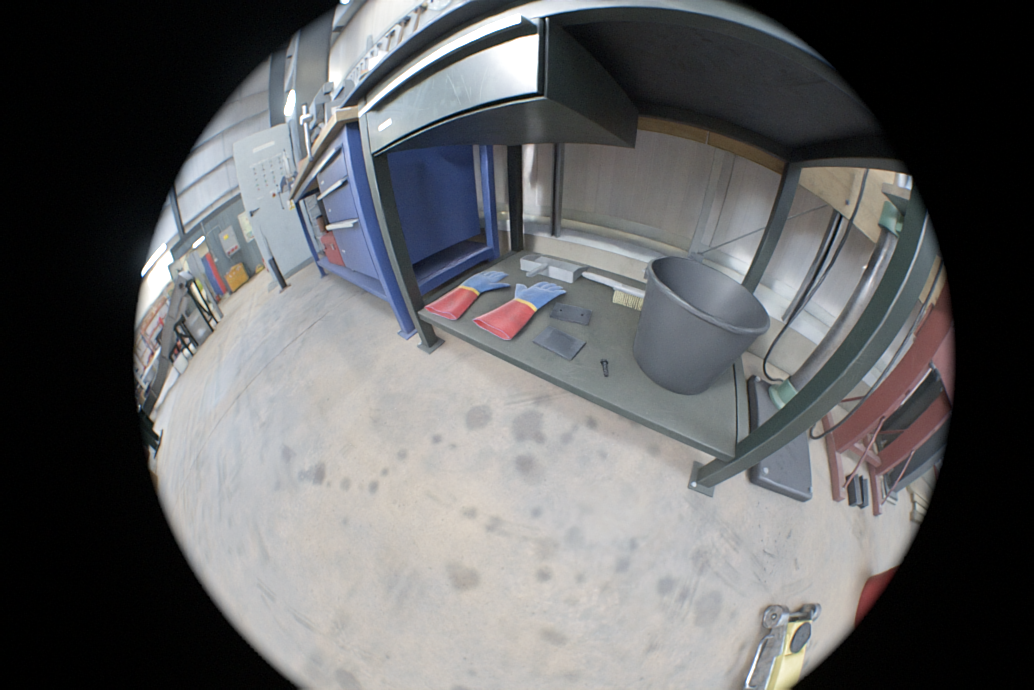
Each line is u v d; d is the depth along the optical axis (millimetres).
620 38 117
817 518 307
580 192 1026
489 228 1071
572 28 108
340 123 254
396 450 556
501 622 282
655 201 871
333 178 456
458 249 1139
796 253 592
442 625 256
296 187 648
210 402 452
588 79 193
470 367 786
